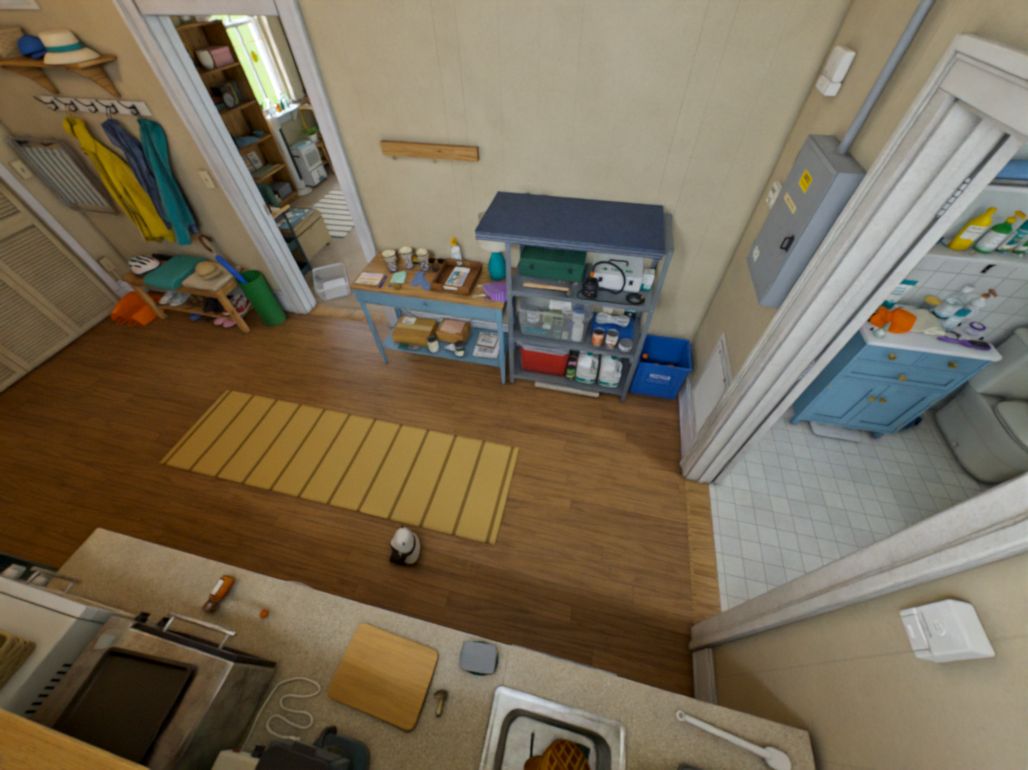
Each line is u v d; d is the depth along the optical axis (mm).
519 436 2728
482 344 3014
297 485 2508
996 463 2322
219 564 1355
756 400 1826
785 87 1702
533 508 2387
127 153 2601
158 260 3479
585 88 1871
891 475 2483
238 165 2728
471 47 1855
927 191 1066
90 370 3231
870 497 2391
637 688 1112
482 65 1898
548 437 2718
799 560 2163
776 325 1586
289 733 1064
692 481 2473
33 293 3163
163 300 3548
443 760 1023
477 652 1139
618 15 1654
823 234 1368
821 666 1065
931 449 2599
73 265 3389
